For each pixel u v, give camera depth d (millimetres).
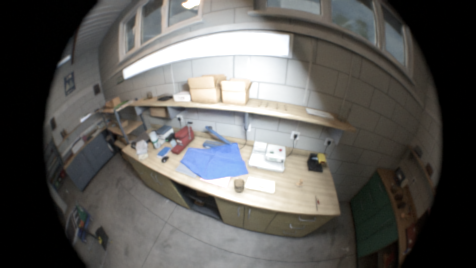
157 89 1244
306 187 883
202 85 833
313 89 845
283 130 1139
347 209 1364
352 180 1217
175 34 805
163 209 1431
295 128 1091
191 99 986
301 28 575
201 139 1414
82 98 1014
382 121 696
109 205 1124
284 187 898
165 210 1425
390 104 562
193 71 1020
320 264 789
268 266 909
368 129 816
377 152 882
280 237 1219
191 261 904
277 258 987
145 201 1462
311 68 756
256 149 1167
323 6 417
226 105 865
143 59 966
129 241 818
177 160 1108
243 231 1310
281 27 616
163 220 1288
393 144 720
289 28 604
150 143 1317
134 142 1254
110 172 1735
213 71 983
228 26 694
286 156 1199
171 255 903
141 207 1354
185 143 1263
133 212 1233
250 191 874
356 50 491
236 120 1219
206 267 873
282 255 1012
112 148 2298
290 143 1198
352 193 1350
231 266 917
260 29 672
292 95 931
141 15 670
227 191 869
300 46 684
